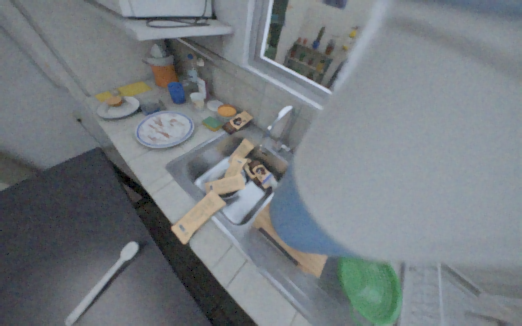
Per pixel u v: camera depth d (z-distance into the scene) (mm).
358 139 115
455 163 69
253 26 538
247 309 355
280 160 695
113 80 758
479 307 430
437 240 94
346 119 125
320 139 166
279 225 345
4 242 369
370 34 110
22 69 775
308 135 208
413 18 70
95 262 400
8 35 432
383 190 106
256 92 663
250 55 623
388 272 401
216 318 902
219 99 888
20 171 961
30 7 421
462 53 56
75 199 485
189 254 1088
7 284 324
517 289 383
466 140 63
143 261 429
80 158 578
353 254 184
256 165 759
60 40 522
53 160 1183
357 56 123
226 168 767
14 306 307
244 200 680
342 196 142
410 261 138
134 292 382
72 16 508
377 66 97
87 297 340
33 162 1073
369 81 103
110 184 544
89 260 399
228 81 742
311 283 414
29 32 450
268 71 613
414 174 86
